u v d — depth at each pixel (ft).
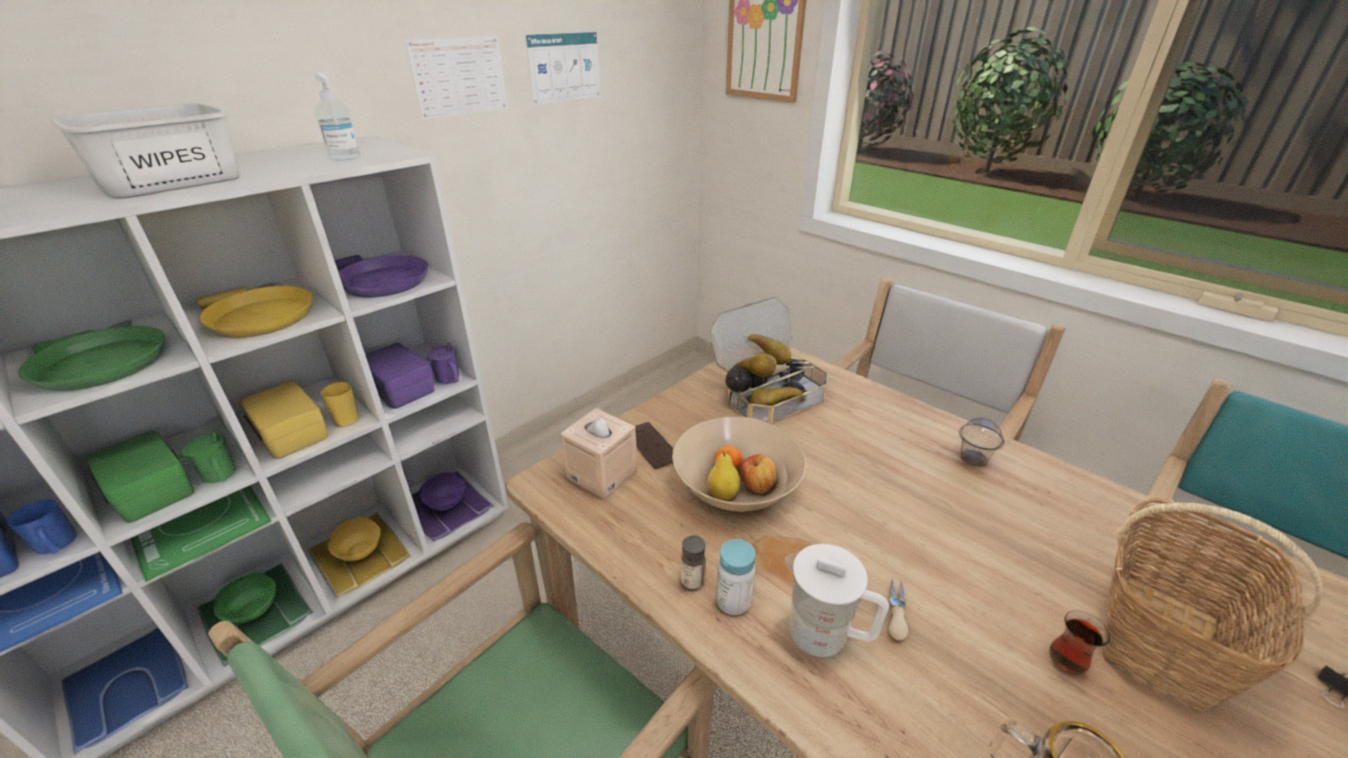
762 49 7.501
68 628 5.255
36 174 4.144
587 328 8.575
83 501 4.263
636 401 9.436
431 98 5.840
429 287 5.332
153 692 5.144
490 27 5.998
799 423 4.859
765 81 7.646
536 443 8.539
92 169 3.726
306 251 4.924
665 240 9.070
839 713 2.891
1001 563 3.663
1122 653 3.162
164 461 4.493
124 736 4.858
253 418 4.957
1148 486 6.393
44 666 5.232
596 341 8.811
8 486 4.607
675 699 3.257
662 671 5.660
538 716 3.832
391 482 6.178
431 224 5.358
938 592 3.482
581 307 8.336
